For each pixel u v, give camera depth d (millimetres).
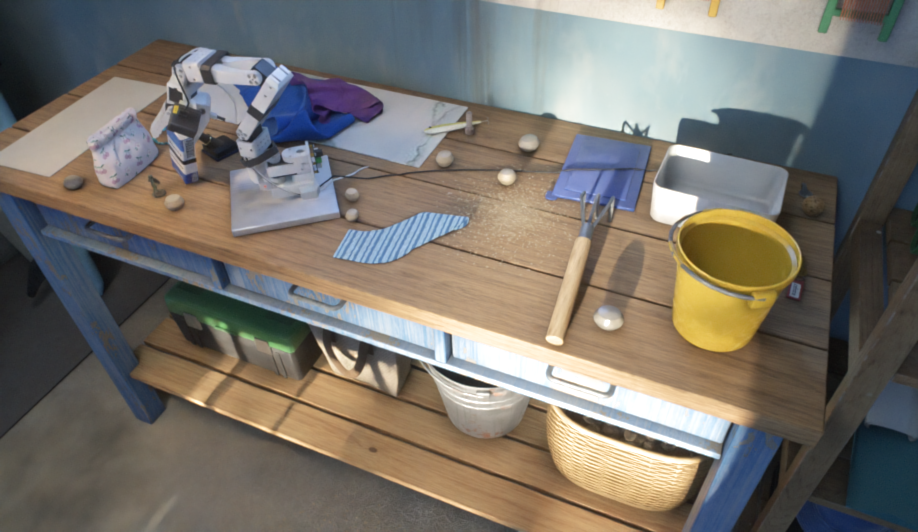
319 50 1517
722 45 1164
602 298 1016
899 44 1057
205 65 1026
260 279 1240
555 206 1178
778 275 904
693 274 836
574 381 1071
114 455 1849
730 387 894
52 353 2104
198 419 1930
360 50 1473
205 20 1593
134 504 1743
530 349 961
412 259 1084
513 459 1582
